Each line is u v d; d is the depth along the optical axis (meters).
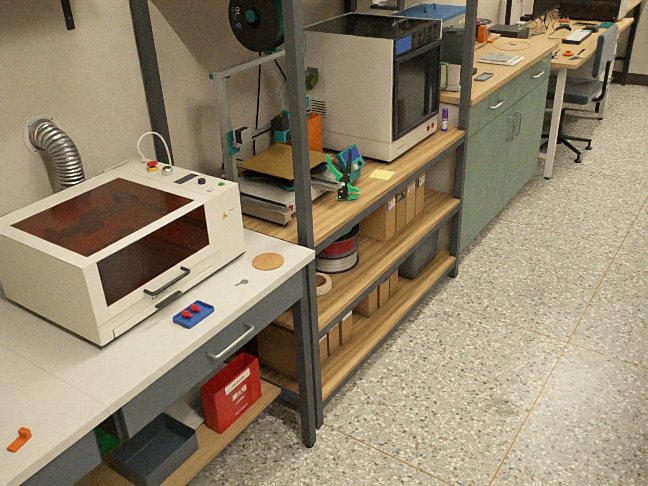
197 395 2.068
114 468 1.846
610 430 2.190
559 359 2.519
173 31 2.042
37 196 1.787
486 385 2.406
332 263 2.335
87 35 1.792
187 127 2.197
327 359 2.383
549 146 3.902
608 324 2.702
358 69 2.291
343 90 2.366
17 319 1.580
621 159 4.237
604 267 3.091
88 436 1.294
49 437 1.233
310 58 2.389
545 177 4.011
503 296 2.910
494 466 2.075
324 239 1.955
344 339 2.451
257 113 2.468
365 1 2.924
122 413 1.362
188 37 2.100
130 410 1.376
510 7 4.279
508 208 3.676
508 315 2.783
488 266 3.138
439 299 2.908
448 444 2.162
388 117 2.305
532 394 2.355
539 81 3.474
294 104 1.678
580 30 4.167
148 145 2.073
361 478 2.053
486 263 3.163
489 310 2.820
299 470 2.090
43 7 1.665
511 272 3.083
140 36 1.901
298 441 2.199
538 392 2.363
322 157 2.162
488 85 2.844
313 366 2.103
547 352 2.559
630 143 4.479
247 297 1.627
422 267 2.885
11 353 1.464
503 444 2.154
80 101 1.825
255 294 1.638
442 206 2.794
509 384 2.406
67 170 1.717
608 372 2.443
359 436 2.208
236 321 1.615
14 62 1.638
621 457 2.087
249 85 2.408
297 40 1.598
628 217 3.527
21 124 1.695
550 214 3.592
